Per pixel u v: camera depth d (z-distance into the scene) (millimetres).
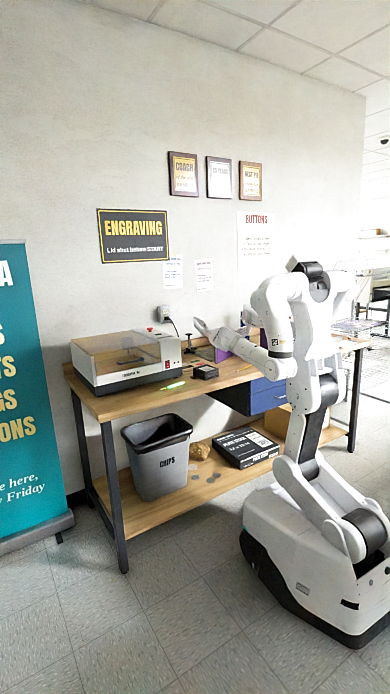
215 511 2052
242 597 1517
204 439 2544
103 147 1828
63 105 1689
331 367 1424
